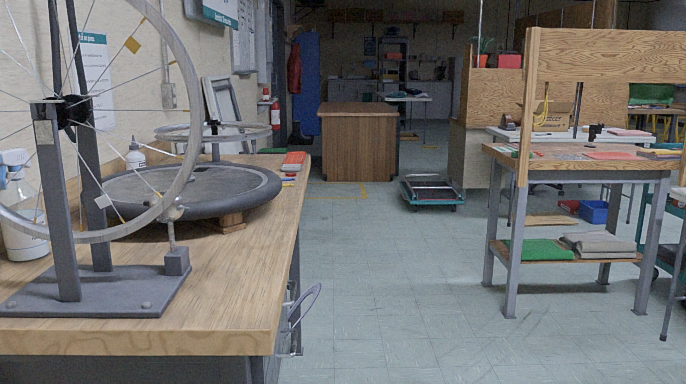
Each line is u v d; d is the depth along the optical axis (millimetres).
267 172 1309
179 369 824
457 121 4647
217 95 2811
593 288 2835
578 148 2585
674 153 2271
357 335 2348
